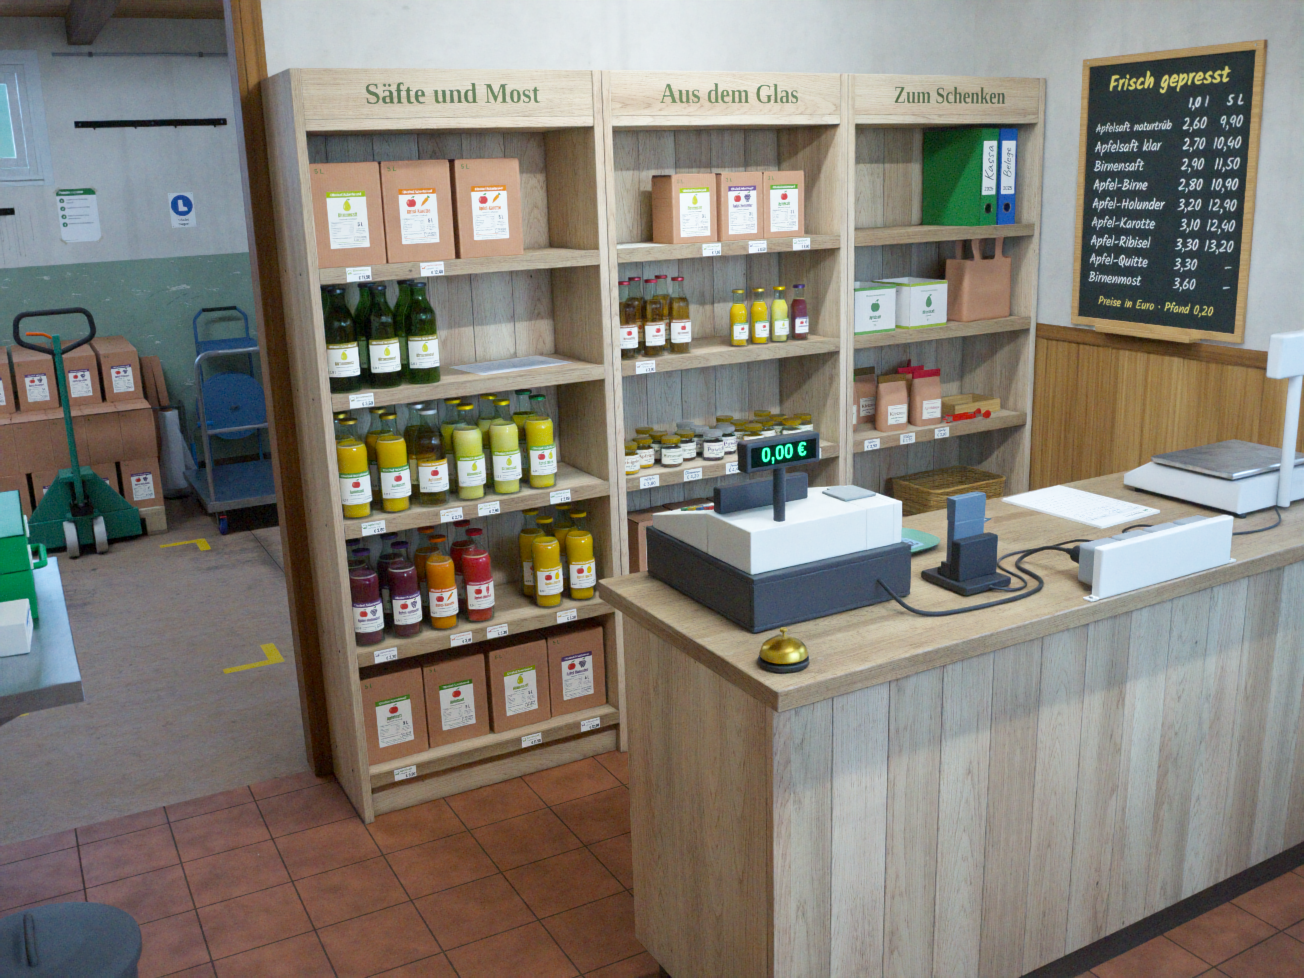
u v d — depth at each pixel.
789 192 3.669
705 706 2.191
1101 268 3.891
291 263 3.092
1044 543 2.597
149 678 4.359
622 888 2.984
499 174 3.190
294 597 3.455
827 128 3.666
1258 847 2.807
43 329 6.812
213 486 6.050
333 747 3.559
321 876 3.072
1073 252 3.993
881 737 2.122
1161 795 2.570
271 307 3.254
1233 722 2.649
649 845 2.501
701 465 3.643
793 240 3.607
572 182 3.393
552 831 3.257
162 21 6.781
